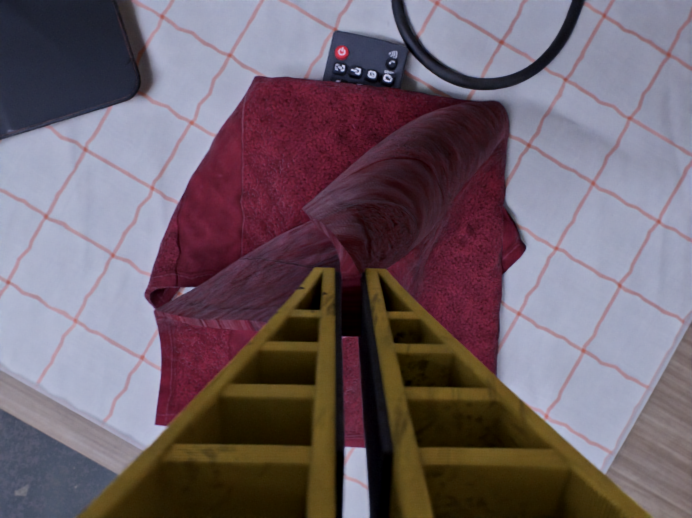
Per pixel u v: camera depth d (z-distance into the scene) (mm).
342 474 57
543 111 352
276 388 65
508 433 63
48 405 346
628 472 356
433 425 65
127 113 345
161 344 333
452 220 334
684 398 356
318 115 305
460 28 350
